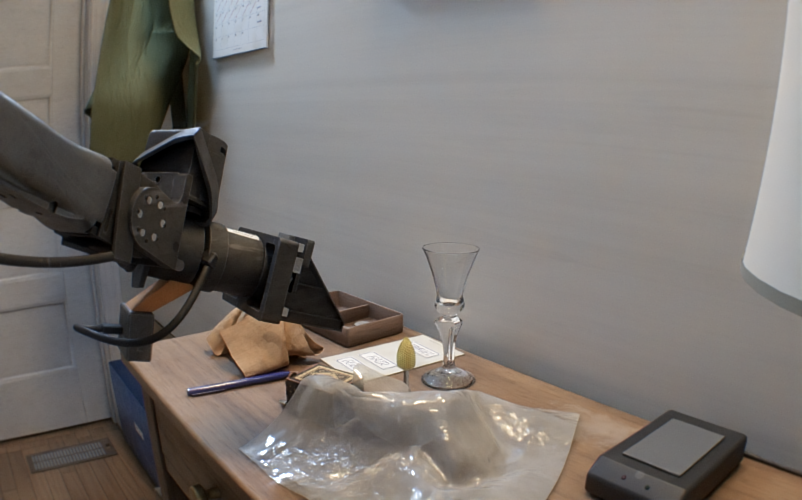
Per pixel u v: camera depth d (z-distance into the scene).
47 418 2.052
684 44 0.588
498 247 0.833
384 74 0.965
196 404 0.688
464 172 0.862
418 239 0.955
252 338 0.785
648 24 0.616
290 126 1.203
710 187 0.592
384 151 0.990
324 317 0.618
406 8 0.906
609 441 0.610
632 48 0.637
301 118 1.168
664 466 0.491
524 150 0.777
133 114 1.402
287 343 0.805
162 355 0.824
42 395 2.033
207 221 0.532
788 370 0.542
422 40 0.889
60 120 1.945
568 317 0.757
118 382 1.941
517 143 0.784
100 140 1.370
